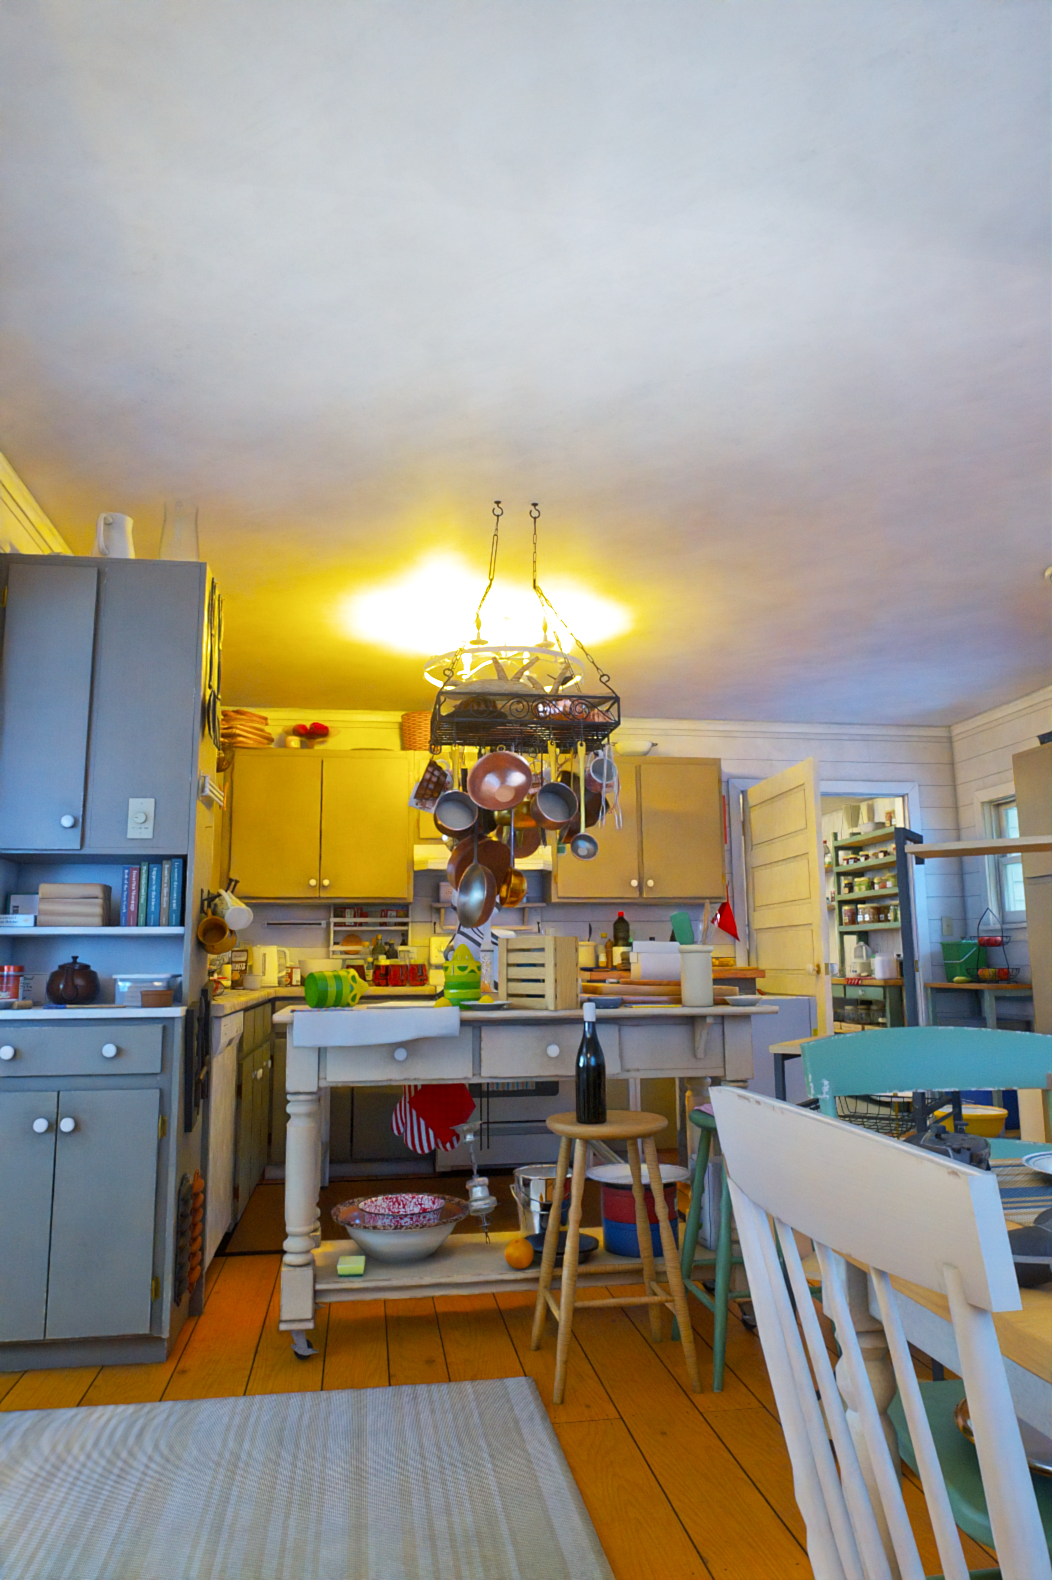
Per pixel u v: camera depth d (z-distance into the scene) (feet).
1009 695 18.798
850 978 24.330
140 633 9.764
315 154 6.060
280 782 18.013
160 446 9.475
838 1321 2.386
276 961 17.626
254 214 6.544
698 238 6.806
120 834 9.435
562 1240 9.733
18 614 9.558
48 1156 8.621
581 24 5.226
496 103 5.711
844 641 15.513
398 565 12.385
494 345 7.977
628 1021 9.572
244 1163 12.809
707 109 5.763
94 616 9.668
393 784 18.312
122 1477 6.714
